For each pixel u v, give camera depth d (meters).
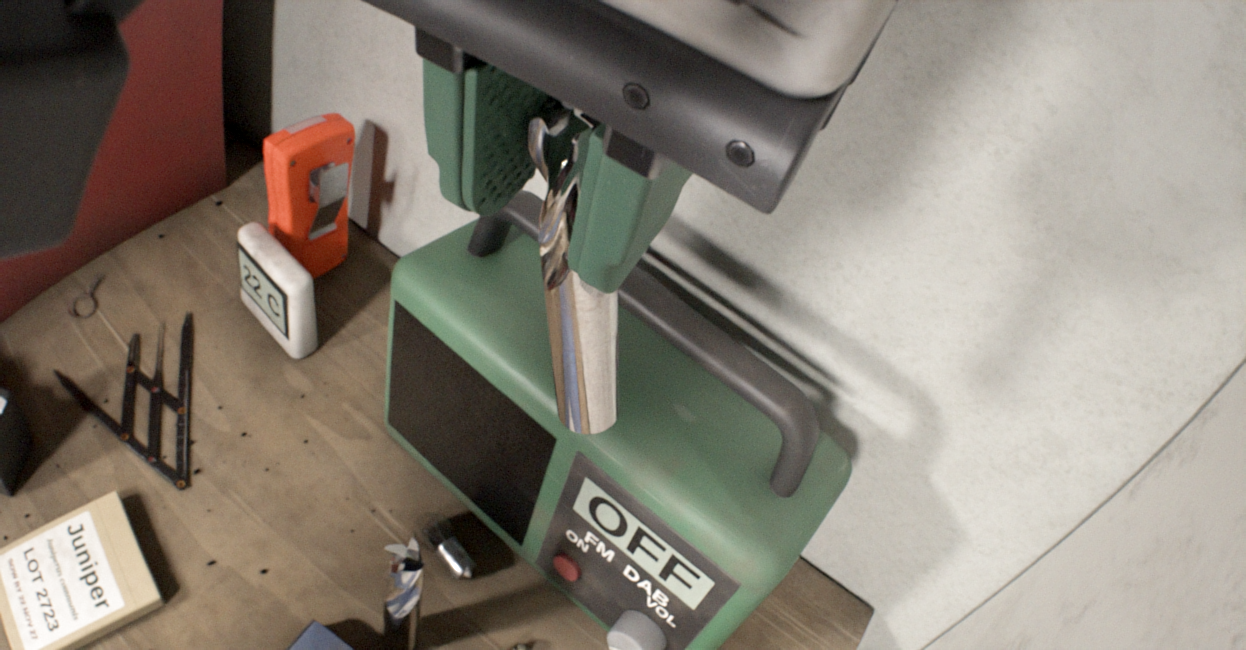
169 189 0.542
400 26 0.482
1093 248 0.317
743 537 0.337
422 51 0.132
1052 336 0.350
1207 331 0.299
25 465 0.379
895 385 0.417
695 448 0.363
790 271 0.418
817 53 0.089
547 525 0.415
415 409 0.442
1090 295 0.328
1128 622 0.269
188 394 0.461
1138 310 0.317
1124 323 0.324
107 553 0.360
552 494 0.396
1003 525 0.421
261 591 0.394
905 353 0.403
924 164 0.345
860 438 0.449
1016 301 0.352
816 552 0.520
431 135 0.152
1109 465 0.363
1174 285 0.300
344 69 0.535
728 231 0.427
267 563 0.407
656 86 0.106
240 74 0.618
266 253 0.472
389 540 0.442
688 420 0.374
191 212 0.570
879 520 0.473
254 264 0.478
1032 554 0.419
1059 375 0.357
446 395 0.412
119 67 0.050
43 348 0.438
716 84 0.100
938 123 0.331
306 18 0.530
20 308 0.449
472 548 0.456
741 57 0.094
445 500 0.473
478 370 0.382
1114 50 0.267
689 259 0.452
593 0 0.102
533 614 0.439
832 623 0.492
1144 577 0.279
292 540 0.422
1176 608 0.238
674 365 0.397
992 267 0.351
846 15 0.083
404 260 0.393
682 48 0.100
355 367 0.520
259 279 0.481
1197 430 0.306
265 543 0.414
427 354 0.404
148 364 0.465
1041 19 0.279
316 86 0.564
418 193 0.559
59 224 0.057
